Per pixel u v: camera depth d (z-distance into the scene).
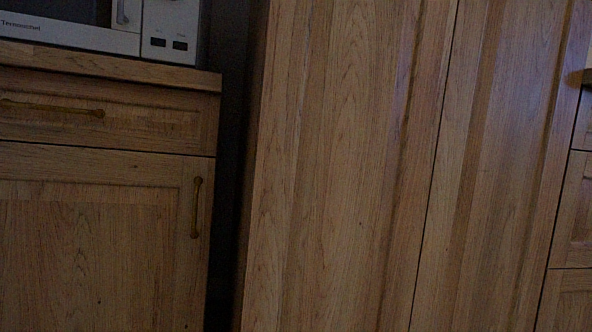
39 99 0.571
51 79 0.567
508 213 0.677
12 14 0.547
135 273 0.650
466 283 0.671
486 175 0.648
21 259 0.593
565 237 0.730
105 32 0.587
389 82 0.563
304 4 0.505
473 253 0.666
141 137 0.619
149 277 0.658
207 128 0.649
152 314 0.670
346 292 0.596
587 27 0.666
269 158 0.522
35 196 0.587
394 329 0.635
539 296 0.733
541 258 0.719
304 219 0.557
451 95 0.599
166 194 0.650
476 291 0.682
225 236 1.136
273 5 0.492
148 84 0.615
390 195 0.601
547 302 0.743
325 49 0.526
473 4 0.586
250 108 0.696
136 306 0.659
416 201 0.609
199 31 0.660
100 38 0.586
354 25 0.532
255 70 0.643
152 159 0.629
